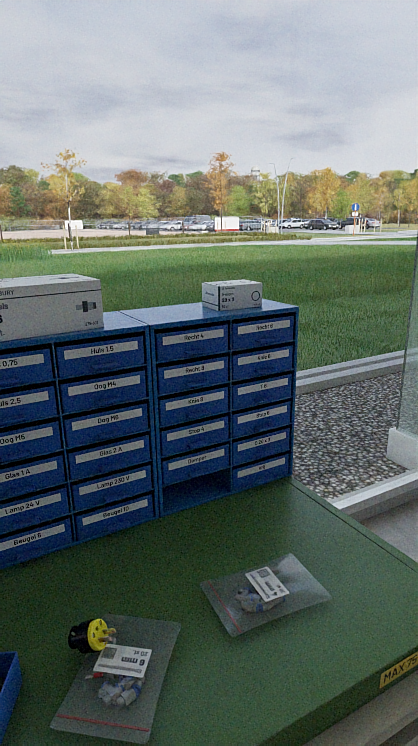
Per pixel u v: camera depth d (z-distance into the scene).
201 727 0.526
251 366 0.911
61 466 0.776
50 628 0.657
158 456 0.860
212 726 0.526
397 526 2.681
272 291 10.851
